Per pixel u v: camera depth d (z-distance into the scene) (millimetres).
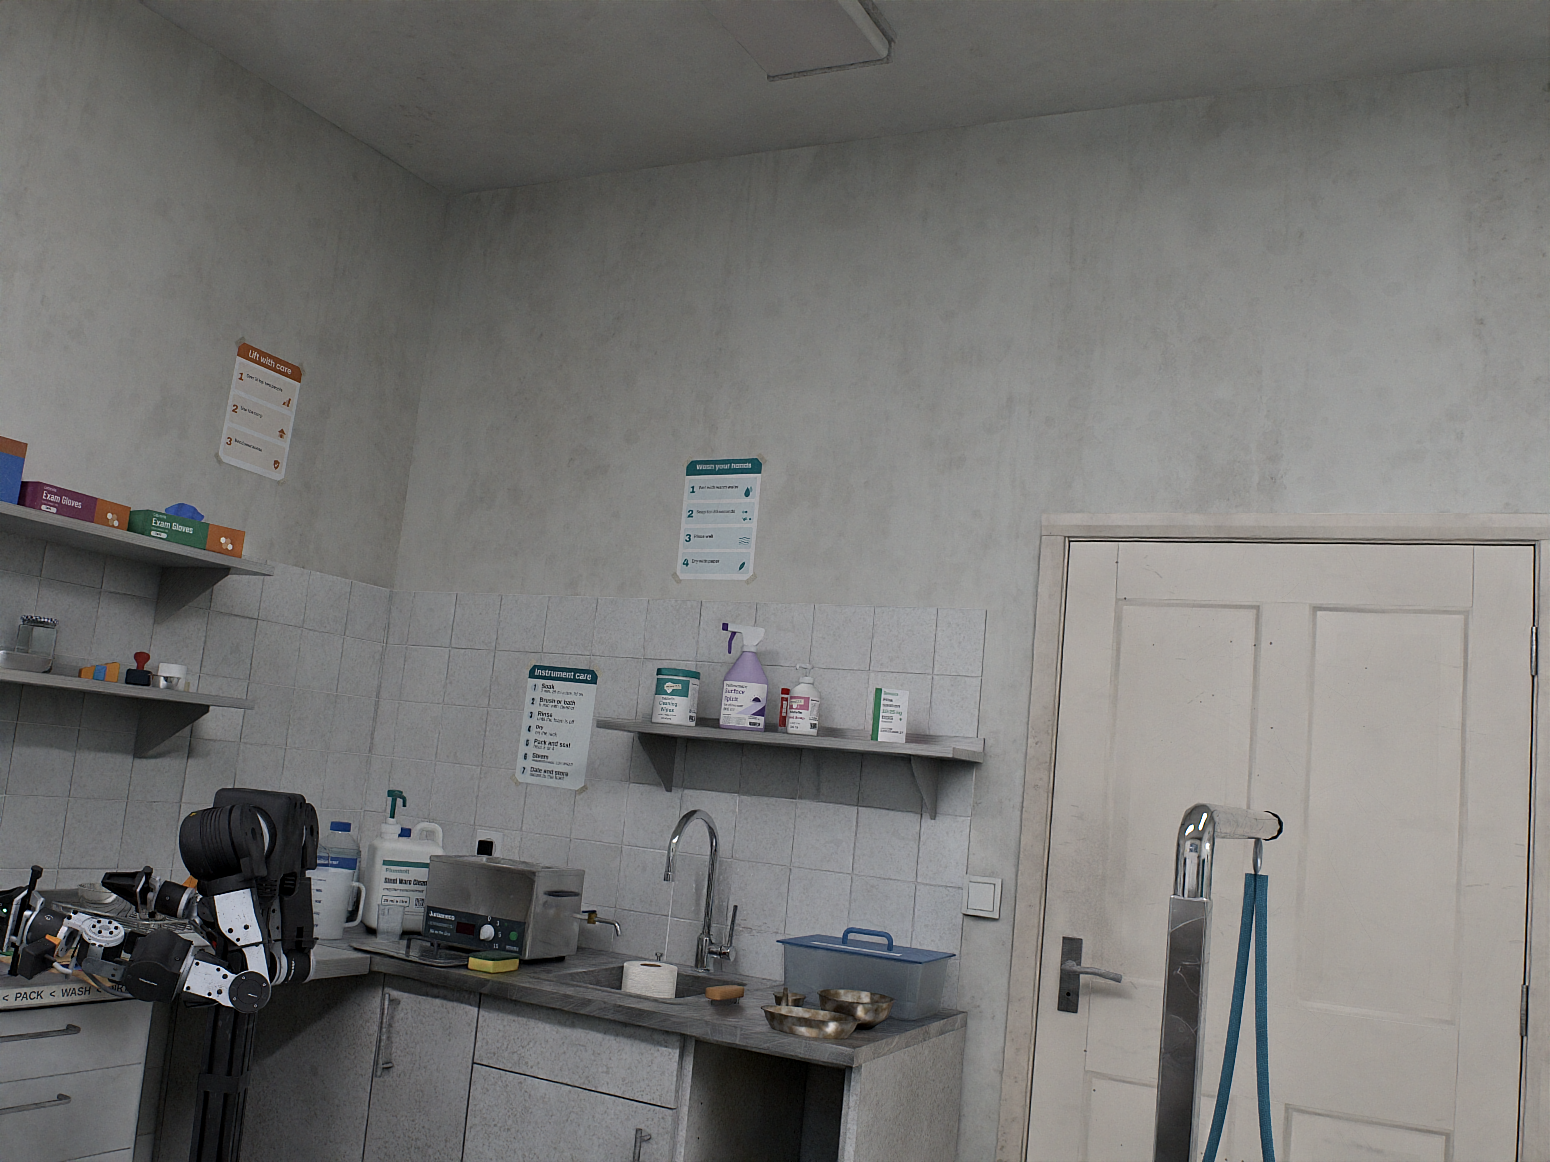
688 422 3450
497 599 3612
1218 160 2956
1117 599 2895
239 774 3306
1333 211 2826
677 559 3394
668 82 3178
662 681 3162
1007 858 2899
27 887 1920
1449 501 2631
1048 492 3000
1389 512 2678
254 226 3324
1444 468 2646
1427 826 2556
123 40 2974
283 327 3415
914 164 3290
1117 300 3005
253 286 3326
